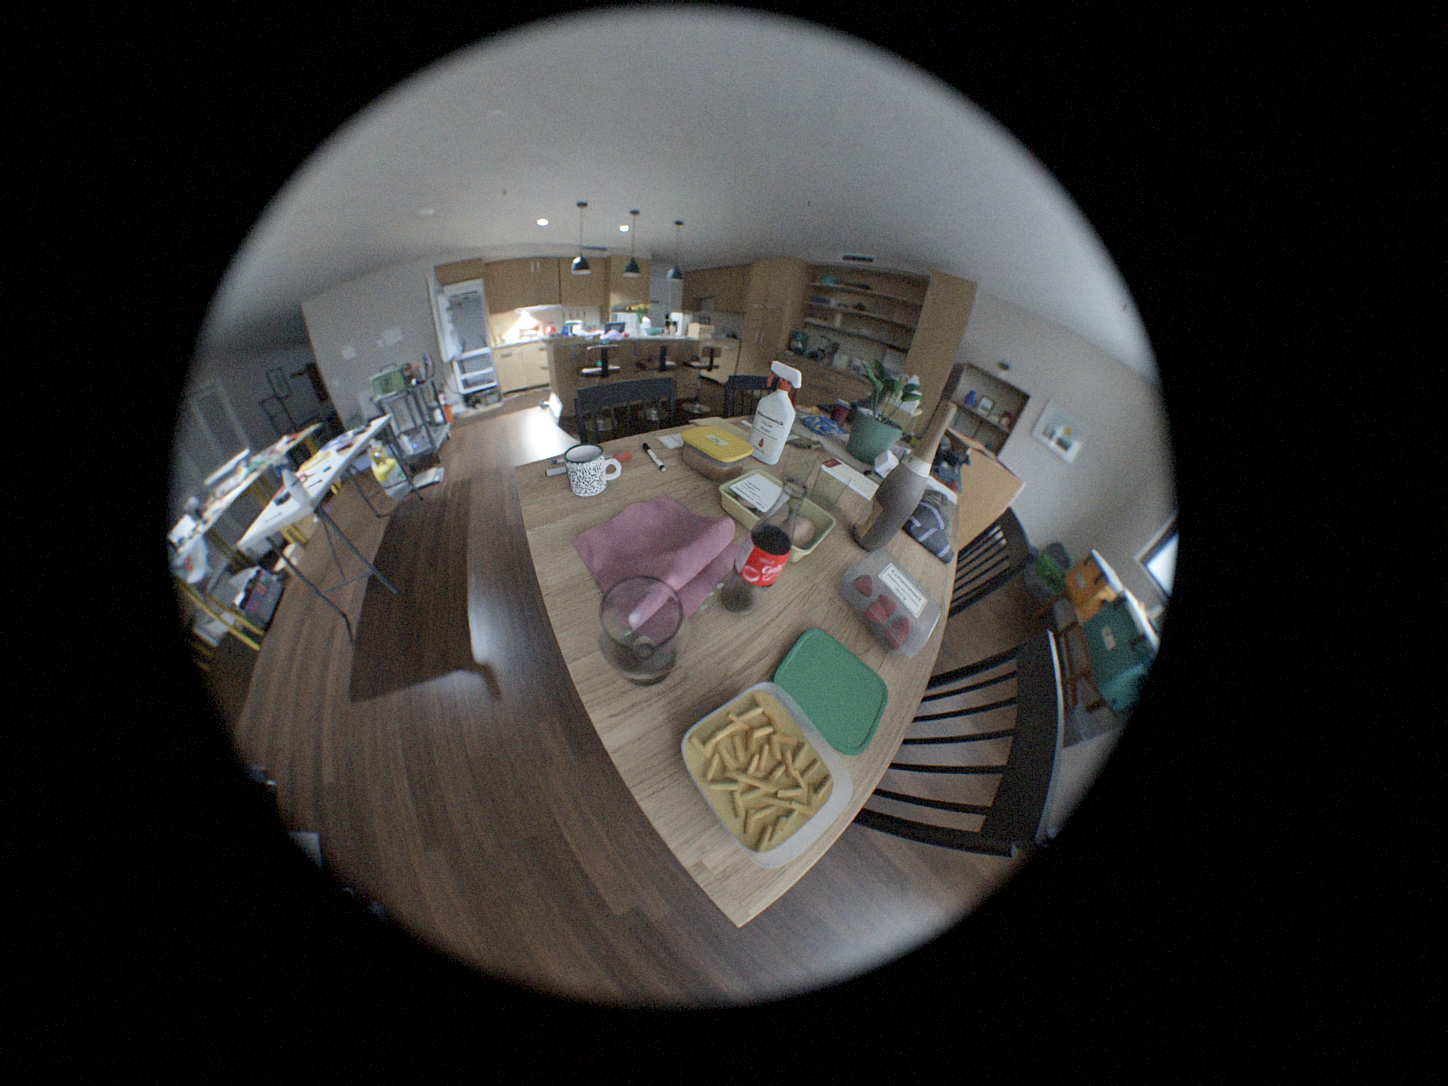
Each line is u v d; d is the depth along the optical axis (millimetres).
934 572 388
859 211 942
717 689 253
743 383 1096
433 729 514
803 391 3039
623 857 337
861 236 1305
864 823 149
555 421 2636
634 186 1195
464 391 3098
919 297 1583
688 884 270
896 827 105
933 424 277
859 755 171
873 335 2304
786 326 2888
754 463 668
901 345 2058
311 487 457
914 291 1593
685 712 232
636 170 961
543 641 915
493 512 1482
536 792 465
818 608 340
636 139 615
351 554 985
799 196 1040
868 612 305
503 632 909
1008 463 1374
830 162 555
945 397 1850
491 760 507
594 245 2707
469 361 3233
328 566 850
